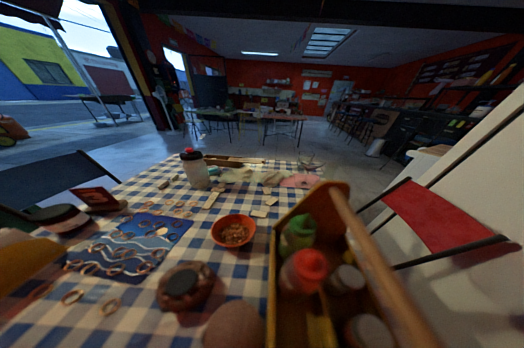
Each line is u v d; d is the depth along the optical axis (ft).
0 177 1.590
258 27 10.487
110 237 1.153
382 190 5.746
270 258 0.975
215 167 2.067
